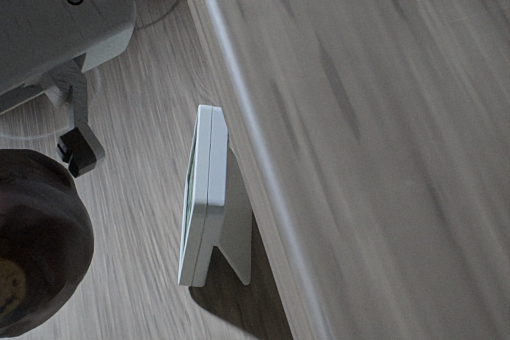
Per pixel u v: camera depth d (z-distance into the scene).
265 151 0.132
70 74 0.480
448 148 0.130
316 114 0.135
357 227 0.123
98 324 0.644
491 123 0.132
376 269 0.119
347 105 0.136
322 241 0.122
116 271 0.668
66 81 0.478
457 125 0.132
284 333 0.631
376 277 0.119
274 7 0.149
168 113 0.753
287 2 0.149
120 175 0.719
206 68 0.779
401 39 0.143
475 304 0.116
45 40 0.473
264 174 0.131
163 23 0.814
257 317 0.640
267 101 0.137
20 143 0.744
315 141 0.132
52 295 0.373
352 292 0.118
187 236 0.607
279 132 0.134
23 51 0.468
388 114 0.134
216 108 0.638
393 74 0.139
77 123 0.474
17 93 0.492
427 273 0.119
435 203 0.125
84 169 0.474
